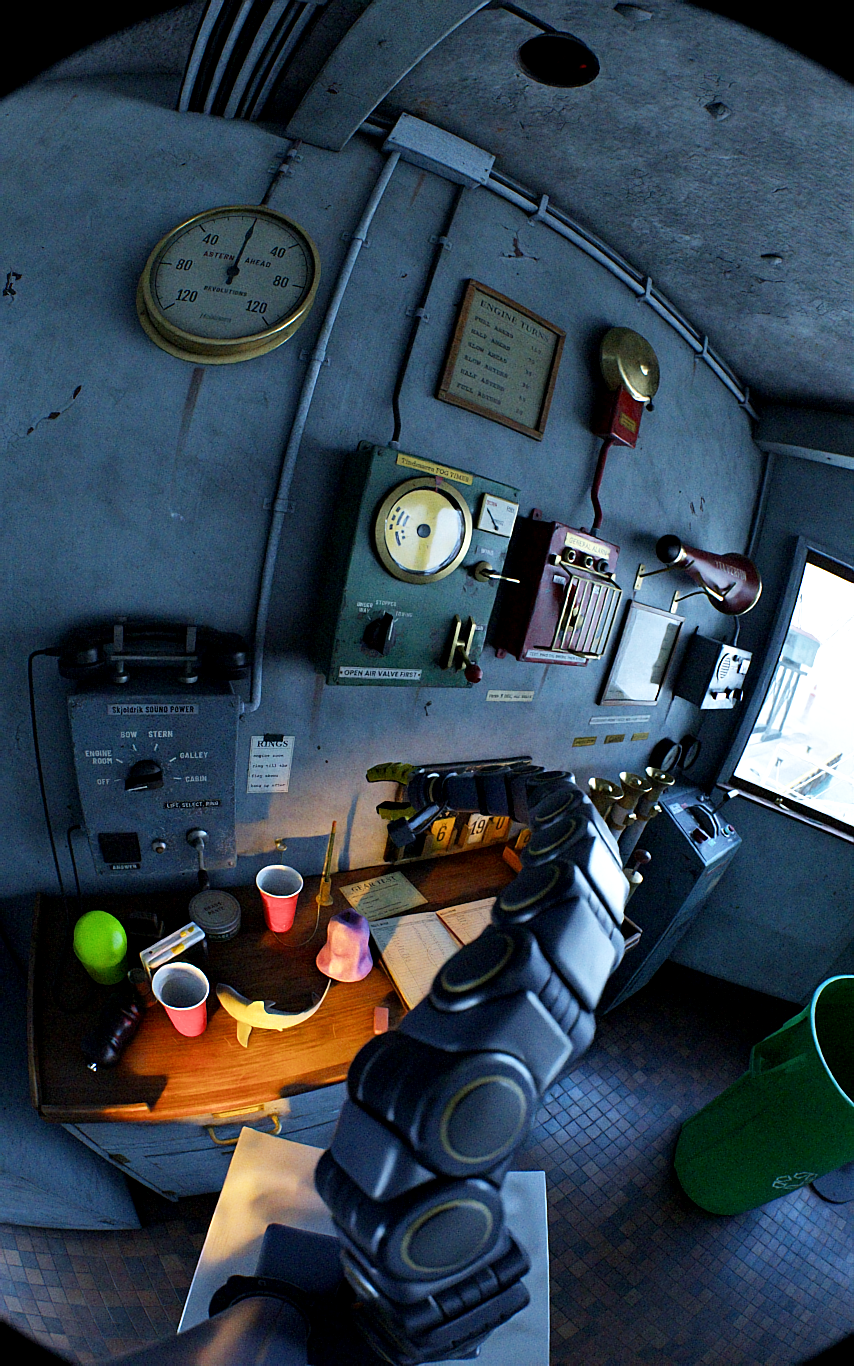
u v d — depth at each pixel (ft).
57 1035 1.277
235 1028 1.755
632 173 1.152
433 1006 0.579
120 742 1.629
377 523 1.835
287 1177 1.064
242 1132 1.196
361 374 1.836
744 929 5.318
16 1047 1.401
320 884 2.910
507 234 1.709
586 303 2.154
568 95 0.662
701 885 4.316
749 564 3.451
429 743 3.021
